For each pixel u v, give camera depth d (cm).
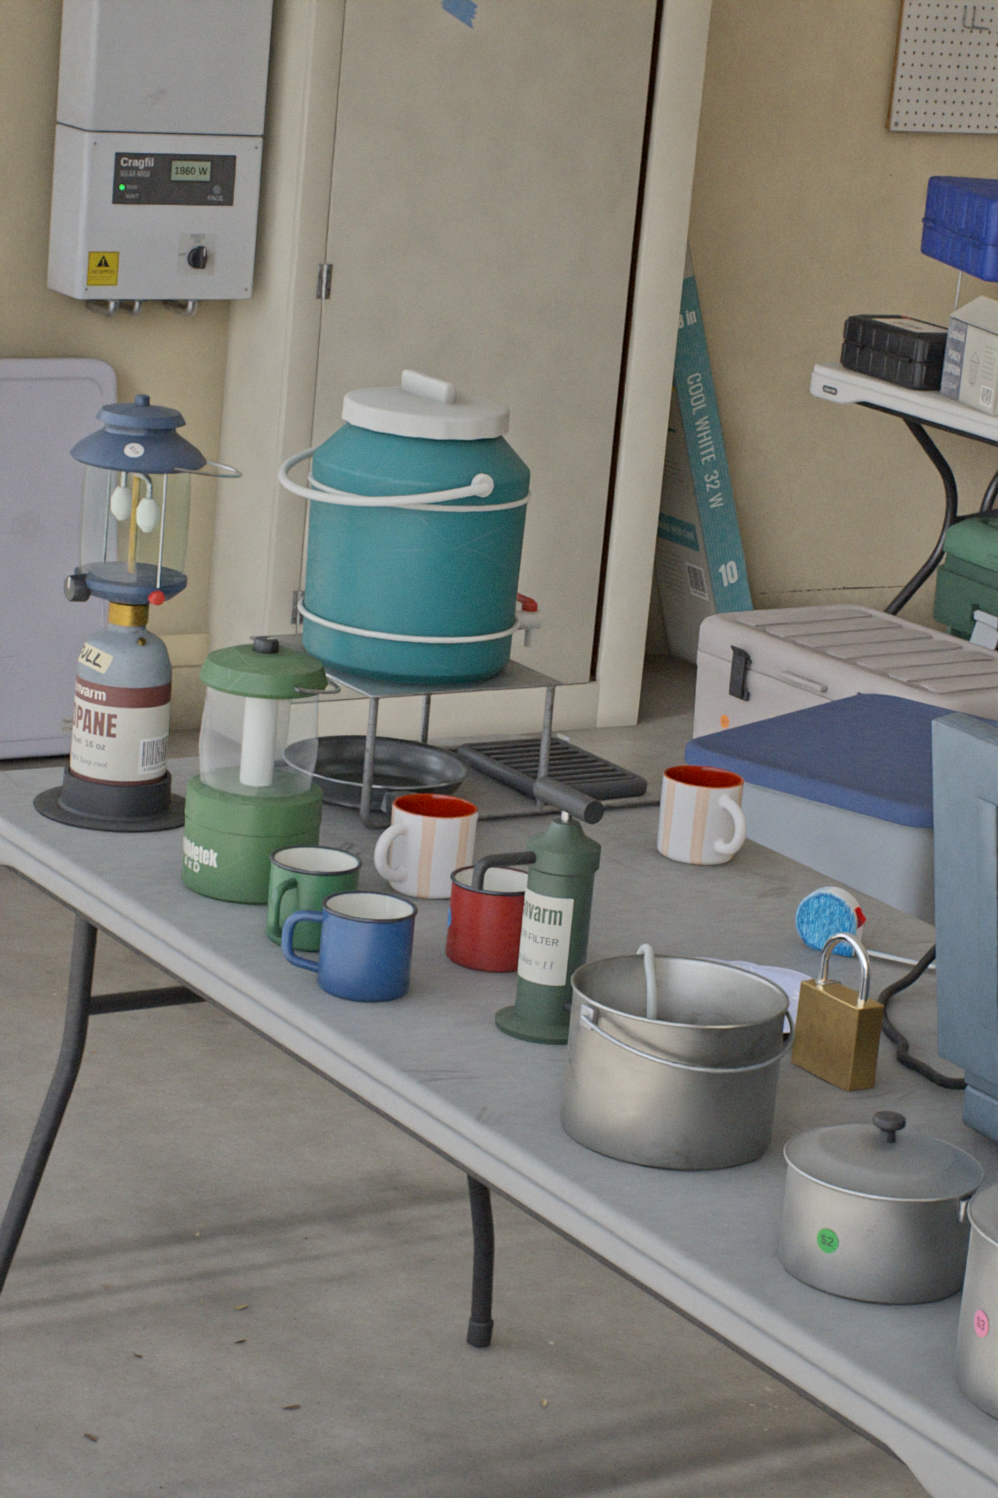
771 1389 438.9
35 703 671.8
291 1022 331.2
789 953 358.9
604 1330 451.1
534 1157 300.1
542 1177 298.2
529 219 695.5
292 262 671.6
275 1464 408.0
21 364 662.2
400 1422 421.1
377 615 385.5
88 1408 417.4
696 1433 425.4
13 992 551.3
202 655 707.1
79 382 668.9
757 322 794.3
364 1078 320.3
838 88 789.6
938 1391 263.0
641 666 738.1
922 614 841.9
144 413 372.5
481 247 691.3
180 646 703.9
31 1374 424.6
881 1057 331.7
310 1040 327.9
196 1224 471.7
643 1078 298.2
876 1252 275.8
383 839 361.7
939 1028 308.5
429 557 383.5
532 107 689.3
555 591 721.6
